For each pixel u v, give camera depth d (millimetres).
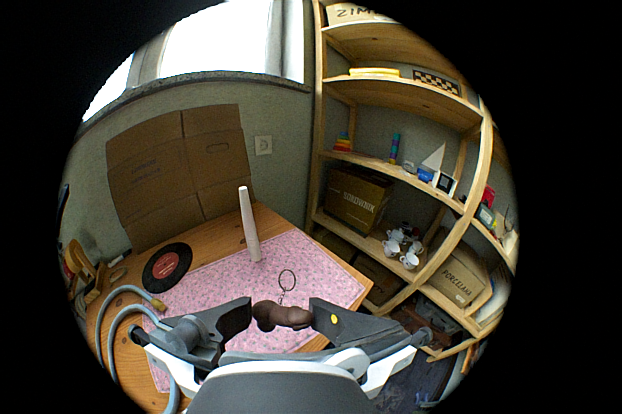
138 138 172
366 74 250
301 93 437
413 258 497
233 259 284
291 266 275
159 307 151
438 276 358
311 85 432
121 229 239
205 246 316
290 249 313
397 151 546
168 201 299
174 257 273
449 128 239
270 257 293
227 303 96
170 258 269
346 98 528
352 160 501
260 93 350
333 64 389
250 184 465
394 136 507
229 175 405
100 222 157
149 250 282
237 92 303
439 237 458
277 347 151
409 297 574
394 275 587
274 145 521
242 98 328
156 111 176
